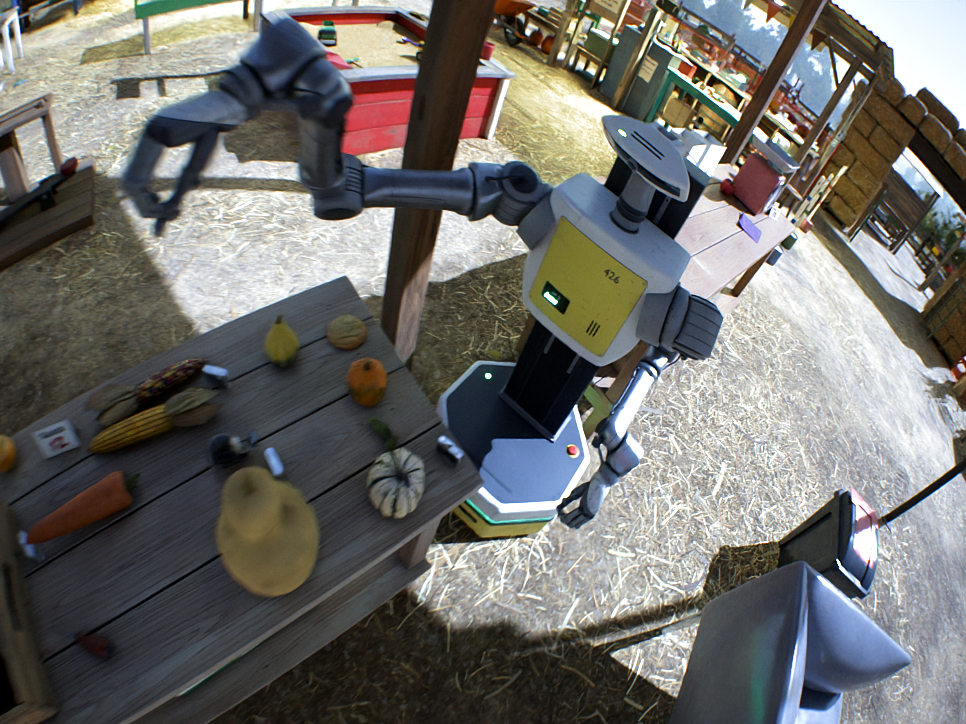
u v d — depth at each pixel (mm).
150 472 598
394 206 804
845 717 1426
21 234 1275
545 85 4558
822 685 921
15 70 2055
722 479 2014
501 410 1490
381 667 1141
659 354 1198
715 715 854
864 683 893
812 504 2152
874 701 1508
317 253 1961
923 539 2428
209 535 592
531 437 1469
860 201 6363
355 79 2069
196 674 470
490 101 2955
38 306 1222
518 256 2435
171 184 1896
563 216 835
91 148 1836
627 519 1716
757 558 1811
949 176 4804
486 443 1399
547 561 1512
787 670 757
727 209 1835
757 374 2645
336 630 979
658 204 888
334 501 708
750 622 977
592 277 857
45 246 1369
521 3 4737
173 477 613
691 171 831
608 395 1693
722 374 2492
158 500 581
